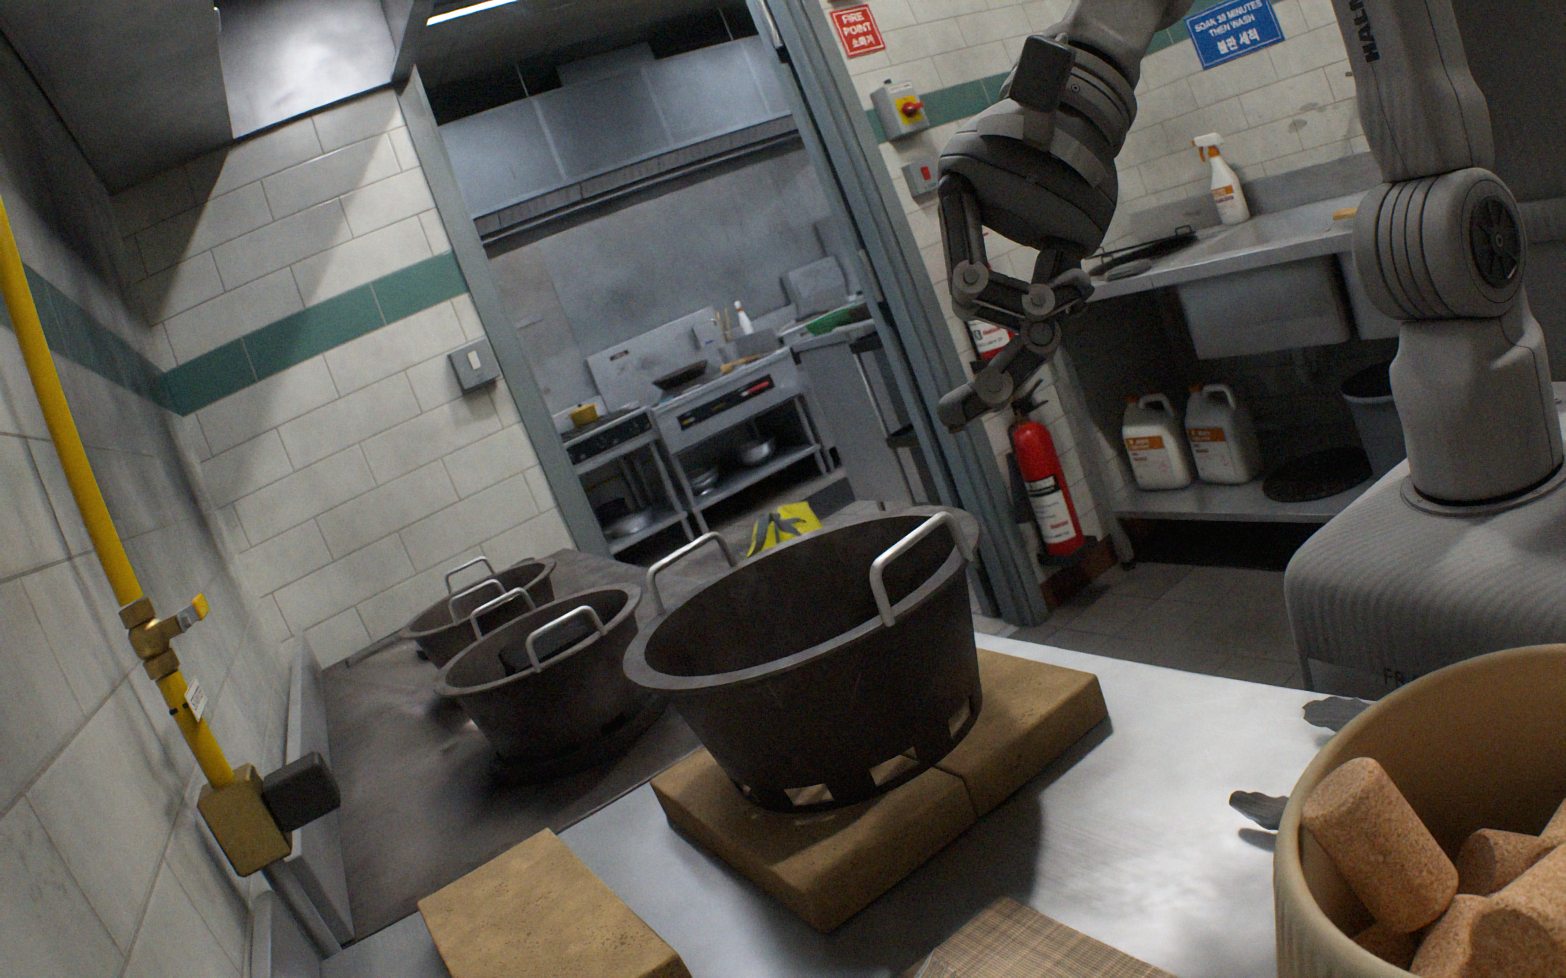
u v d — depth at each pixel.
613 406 5.787
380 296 1.928
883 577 0.692
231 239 1.776
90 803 0.429
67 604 0.547
